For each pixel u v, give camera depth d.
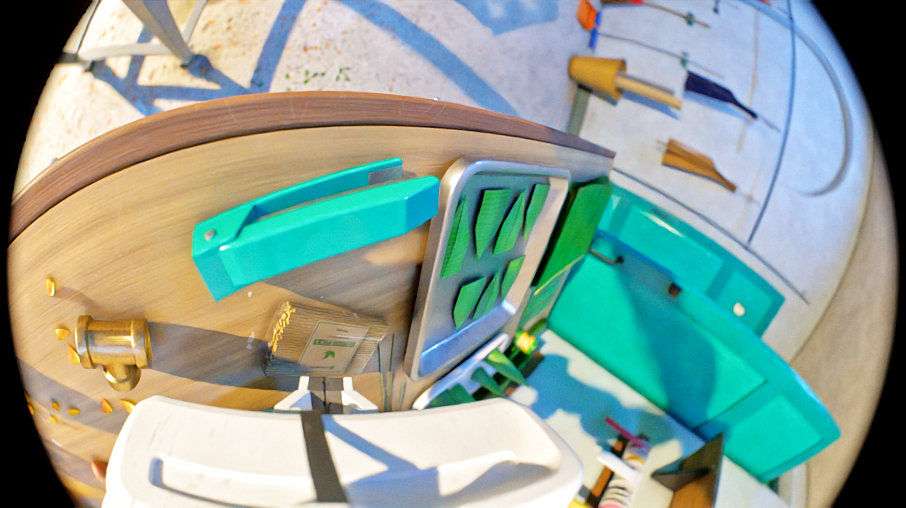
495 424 0.114
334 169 0.140
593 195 0.459
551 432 0.103
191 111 0.067
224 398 0.144
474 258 0.306
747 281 1.127
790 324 1.005
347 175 0.140
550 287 0.669
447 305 0.317
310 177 0.132
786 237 0.981
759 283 1.051
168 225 0.081
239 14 0.385
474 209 0.258
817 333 0.712
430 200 0.143
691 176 1.525
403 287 0.242
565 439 0.657
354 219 0.115
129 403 0.073
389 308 0.243
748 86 0.918
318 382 0.137
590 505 0.471
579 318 0.922
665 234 1.533
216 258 0.084
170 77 0.342
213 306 0.118
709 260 1.328
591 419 0.720
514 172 0.235
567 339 1.018
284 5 0.466
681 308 0.595
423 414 0.116
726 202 1.358
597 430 0.686
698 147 1.404
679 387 0.678
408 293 0.252
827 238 0.611
